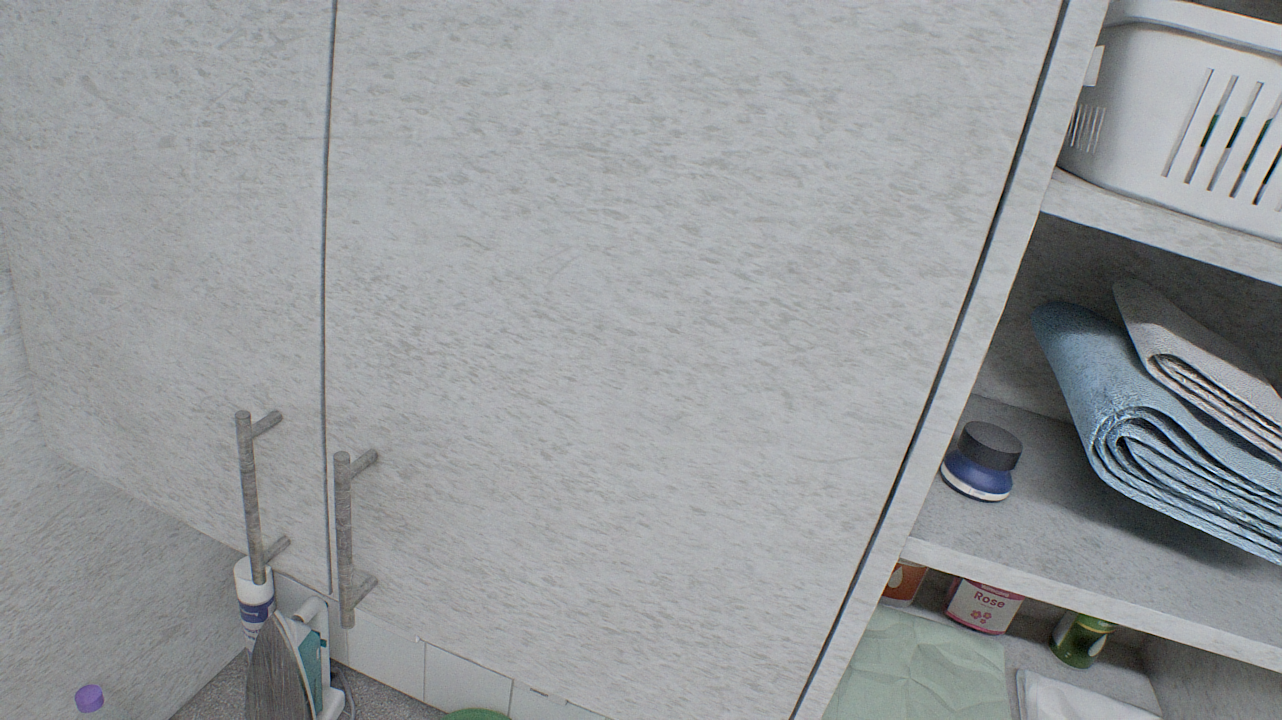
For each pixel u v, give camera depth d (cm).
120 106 49.9
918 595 74.3
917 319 38.1
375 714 110.8
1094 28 30.4
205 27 45.0
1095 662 68.2
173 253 53.3
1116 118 35.4
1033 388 65.2
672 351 43.3
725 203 39.1
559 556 51.8
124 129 50.5
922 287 37.5
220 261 52.0
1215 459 40.6
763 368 41.9
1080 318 51.6
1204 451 41.1
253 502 54.7
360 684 115.4
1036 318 57.1
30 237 58.8
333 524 58.4
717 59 36.4
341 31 42.2
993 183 34.5
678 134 38.5
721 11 35.5
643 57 37.5
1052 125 32.6
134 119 49.9
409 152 43.8
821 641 47.7
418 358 49.2
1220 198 34.3
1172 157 49.0
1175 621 40.6
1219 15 30.4
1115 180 36.1
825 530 44.5
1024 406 66.1
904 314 38.3
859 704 58.6
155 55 47.1
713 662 51.2
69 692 81.6
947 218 35.8
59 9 48.5
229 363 55.5
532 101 40.3
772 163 37.6
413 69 41.7
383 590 59.5
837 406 41.3
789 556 46.0
